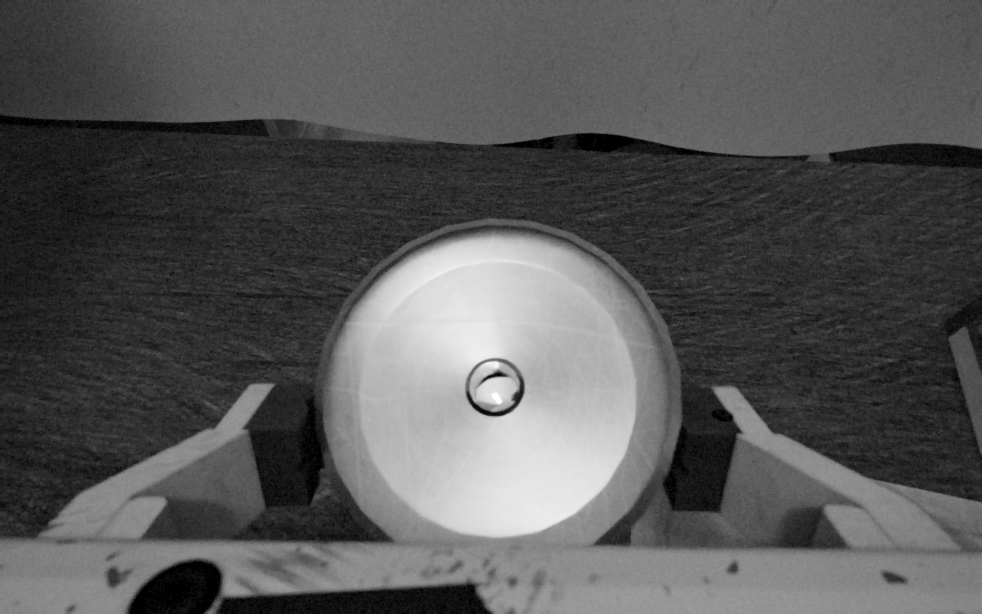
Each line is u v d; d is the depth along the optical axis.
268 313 0.219
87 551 0.057
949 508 0.164
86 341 0.215
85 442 0.190
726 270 0.221
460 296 0.110
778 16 0.207
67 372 0.207
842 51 0.214
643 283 0.219
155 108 0.290
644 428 0.095
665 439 0.088
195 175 0.271
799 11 0.204
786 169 0.254
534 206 0.247
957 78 0.231
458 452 0.098
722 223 0.236
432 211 0.249
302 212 0.252
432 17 0.222
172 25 0.250
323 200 0.256
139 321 0.220
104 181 0.271
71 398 0.201
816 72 0.222
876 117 0.244
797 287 0.215
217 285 0.229
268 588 0.052
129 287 0.231
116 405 0.198
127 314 0.222
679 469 0.094
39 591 0.051
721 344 0.202
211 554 0.056
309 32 0.244
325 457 0.093
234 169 0.272
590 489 0.093
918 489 0.168
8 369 0.209
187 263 0.237
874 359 0.195
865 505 0.071
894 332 0.201
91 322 0.221
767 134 0.250
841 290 0.213
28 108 0.300
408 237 0.240
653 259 0.226
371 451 0.099
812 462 0.080
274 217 0.251
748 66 0.225
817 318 0.206
